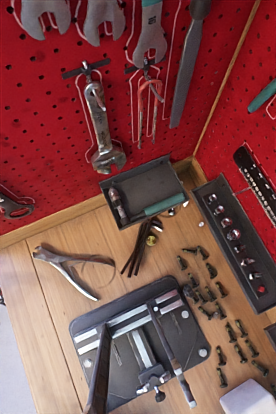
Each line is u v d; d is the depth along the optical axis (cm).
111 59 31.4
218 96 49.0
